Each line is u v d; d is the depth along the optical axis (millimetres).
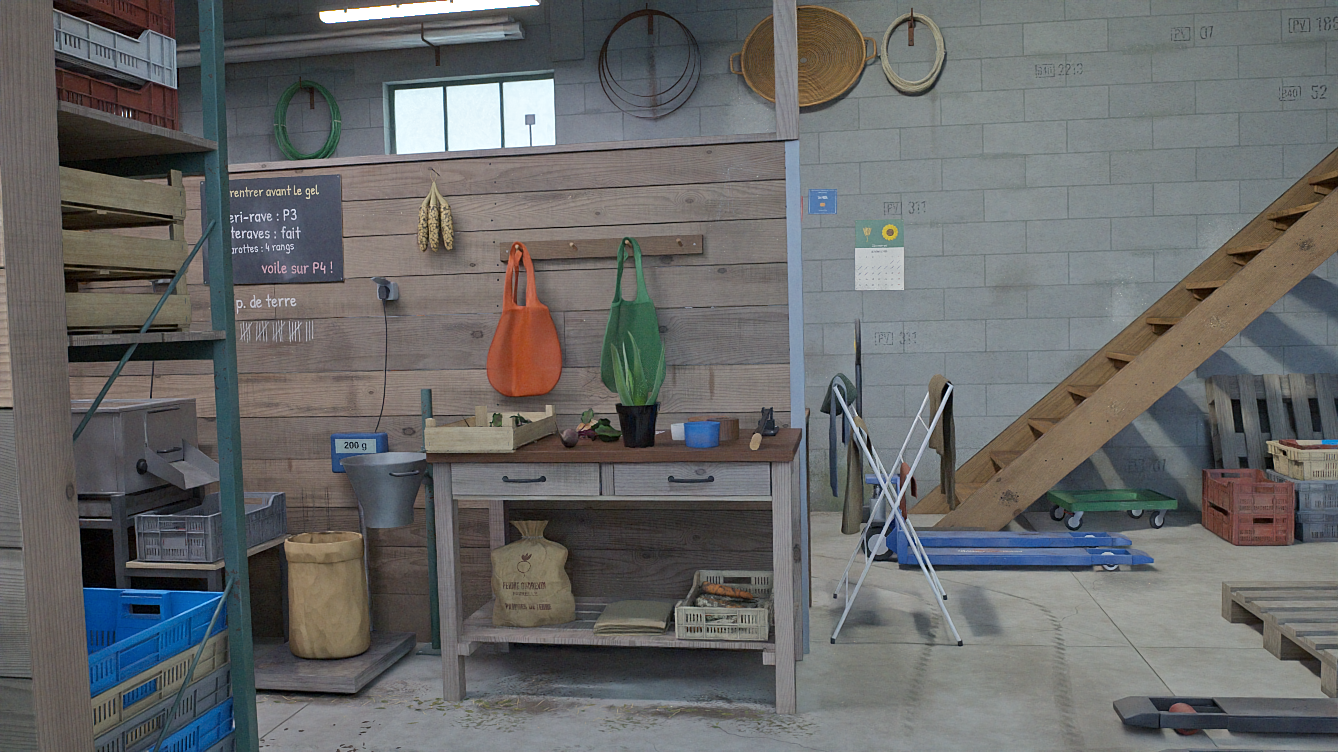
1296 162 6039
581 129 6733
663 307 3877
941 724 3160
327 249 4074
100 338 1765
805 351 6581
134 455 3718
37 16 1481
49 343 1501
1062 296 6305
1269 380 5997
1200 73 6098
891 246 6451
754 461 3223
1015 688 3439
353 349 4089
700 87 6591
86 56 1857
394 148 7050
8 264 1427
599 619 3497
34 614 1460
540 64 6751
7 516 1443
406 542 4099
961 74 6325
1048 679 3511
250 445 4188
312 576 3659
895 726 3157
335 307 4092
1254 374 6148
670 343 3878
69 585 1530
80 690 1546
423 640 4113
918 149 6394
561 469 3356
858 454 4365
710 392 3865
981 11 6283
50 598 1492
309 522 4163
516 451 3351
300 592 3673
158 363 4236
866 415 6542
